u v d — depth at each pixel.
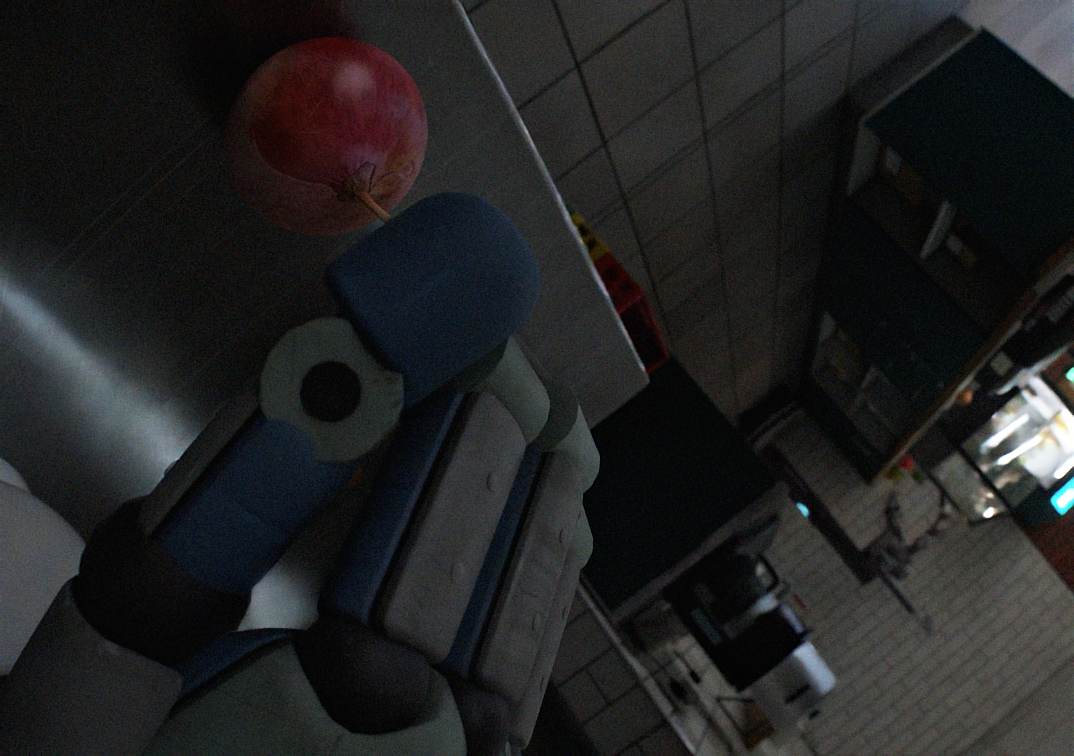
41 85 0.134
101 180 0.161
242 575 0.072
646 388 1.932
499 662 0.084
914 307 2.876
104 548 0.067
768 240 2.966
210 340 0.227
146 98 0.152
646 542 1.822
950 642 4.997
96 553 0.067
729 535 1.777
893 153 2.506
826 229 3.290
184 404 0.242
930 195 2.548
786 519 5.550
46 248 0.164
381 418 0.072
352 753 0.066
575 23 1.437
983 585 5.046
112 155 0.158
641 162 1.984
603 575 1.824
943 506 4.605
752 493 1.792
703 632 1.769
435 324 0.071
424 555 0.075
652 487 1.857
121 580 0.066
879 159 2.628
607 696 1.645
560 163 1.780
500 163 0.247
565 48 1.479
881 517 5.376
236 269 0.211
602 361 0.436
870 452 4.874
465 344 0.074
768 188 2.584
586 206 1.997
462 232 0.071
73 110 0.143
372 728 0.068
